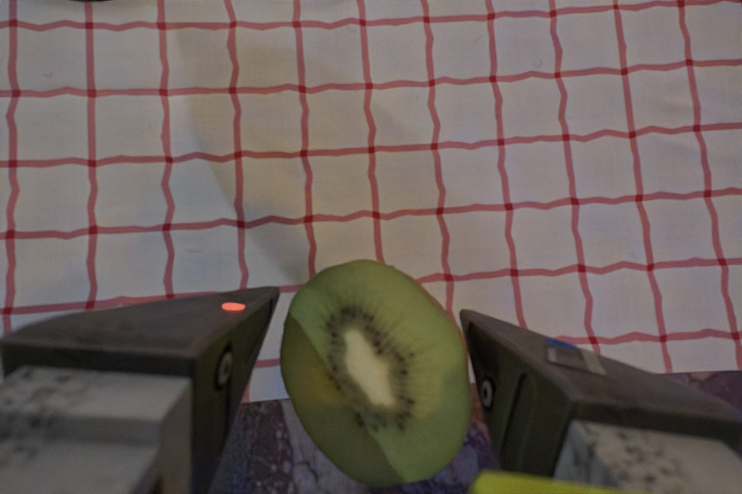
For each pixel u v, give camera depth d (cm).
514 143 14.5
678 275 14.3
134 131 13.9
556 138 14.6
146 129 13.9
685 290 14.2
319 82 14.4
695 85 15.1
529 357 7.3
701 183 14.7
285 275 13.6
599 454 5.2
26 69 13.9
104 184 13.6
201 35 14.4
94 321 6.2
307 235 13.8
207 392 6.2
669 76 15.1
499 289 13.9
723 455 5.6
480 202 14.2
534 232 14.2
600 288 14.1
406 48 14.7
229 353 6.9
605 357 8.0
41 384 5.1
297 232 13.8
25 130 13.7
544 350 7.7
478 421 13.4
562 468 5.9
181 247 13.5
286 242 13.7
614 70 15.0
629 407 5.7
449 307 13.7
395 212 14.0
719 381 14.0
